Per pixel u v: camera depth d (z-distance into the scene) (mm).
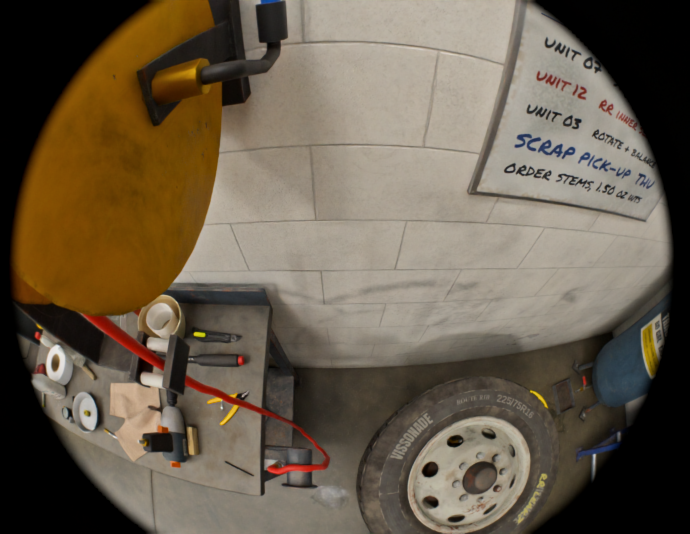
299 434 1465
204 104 298
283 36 277
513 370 1636
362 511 656
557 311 1178
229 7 252
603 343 1662
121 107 150
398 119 468
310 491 1268
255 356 825
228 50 305
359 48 358
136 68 151
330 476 1324
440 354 1549
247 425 708
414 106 444
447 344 1414
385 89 420
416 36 333
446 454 755
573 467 1151
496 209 645
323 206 647
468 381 882
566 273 890
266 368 828
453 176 571
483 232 716
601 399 1212
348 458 1388
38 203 89
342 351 1437
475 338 1371
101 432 619
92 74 104
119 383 730
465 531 577
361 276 880
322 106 448
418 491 713
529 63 322
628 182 483
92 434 604
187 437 659
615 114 341
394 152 529
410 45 348
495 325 1247
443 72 383
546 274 891
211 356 781
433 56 360
